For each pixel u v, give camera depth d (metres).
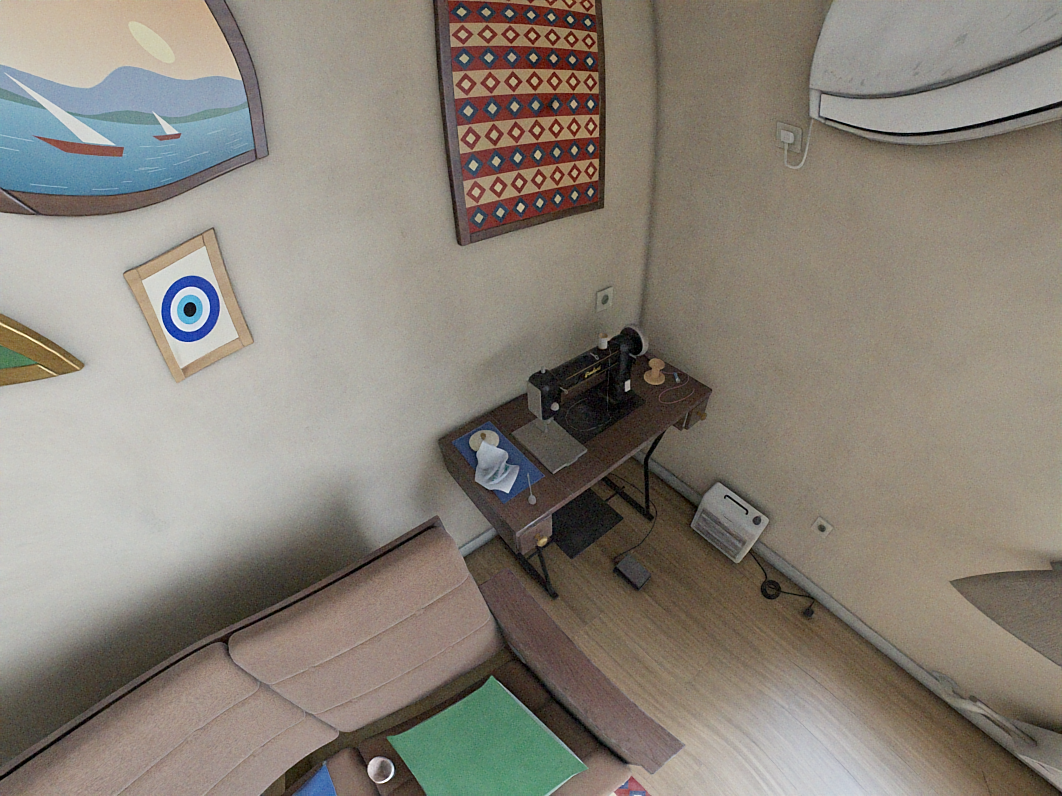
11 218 0.430
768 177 1.011
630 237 1.435
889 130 0.529
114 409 0.595
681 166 1.236
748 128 0.972
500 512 1.095
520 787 0.679
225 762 0.613
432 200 0.918
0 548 0.592
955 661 0.953
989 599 0.624
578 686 0.868
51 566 0.645
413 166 0.843
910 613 1.005
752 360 1.361
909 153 0.619
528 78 0.859
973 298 0.629
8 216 0.429
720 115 1.020
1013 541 0.736
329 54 0.569
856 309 0.960
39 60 0.391
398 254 0.936
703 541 1.776
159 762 0.543
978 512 0.759
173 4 0.413
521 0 0.699
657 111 1.187
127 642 0.829
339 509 1.196
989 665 0.896
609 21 0.882
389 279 0.954
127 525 0.700
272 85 0.536
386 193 0.838
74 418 0.554
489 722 0.843
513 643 1.085
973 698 0.910
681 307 1.526
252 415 0.873
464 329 1.179
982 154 0.554
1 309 0.459
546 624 1.008
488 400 1.391
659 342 1.703
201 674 0.544
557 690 0.914
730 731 1.051
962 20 0.444
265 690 0.645
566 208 1.159
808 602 1.442
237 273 0.705
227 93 0.481
